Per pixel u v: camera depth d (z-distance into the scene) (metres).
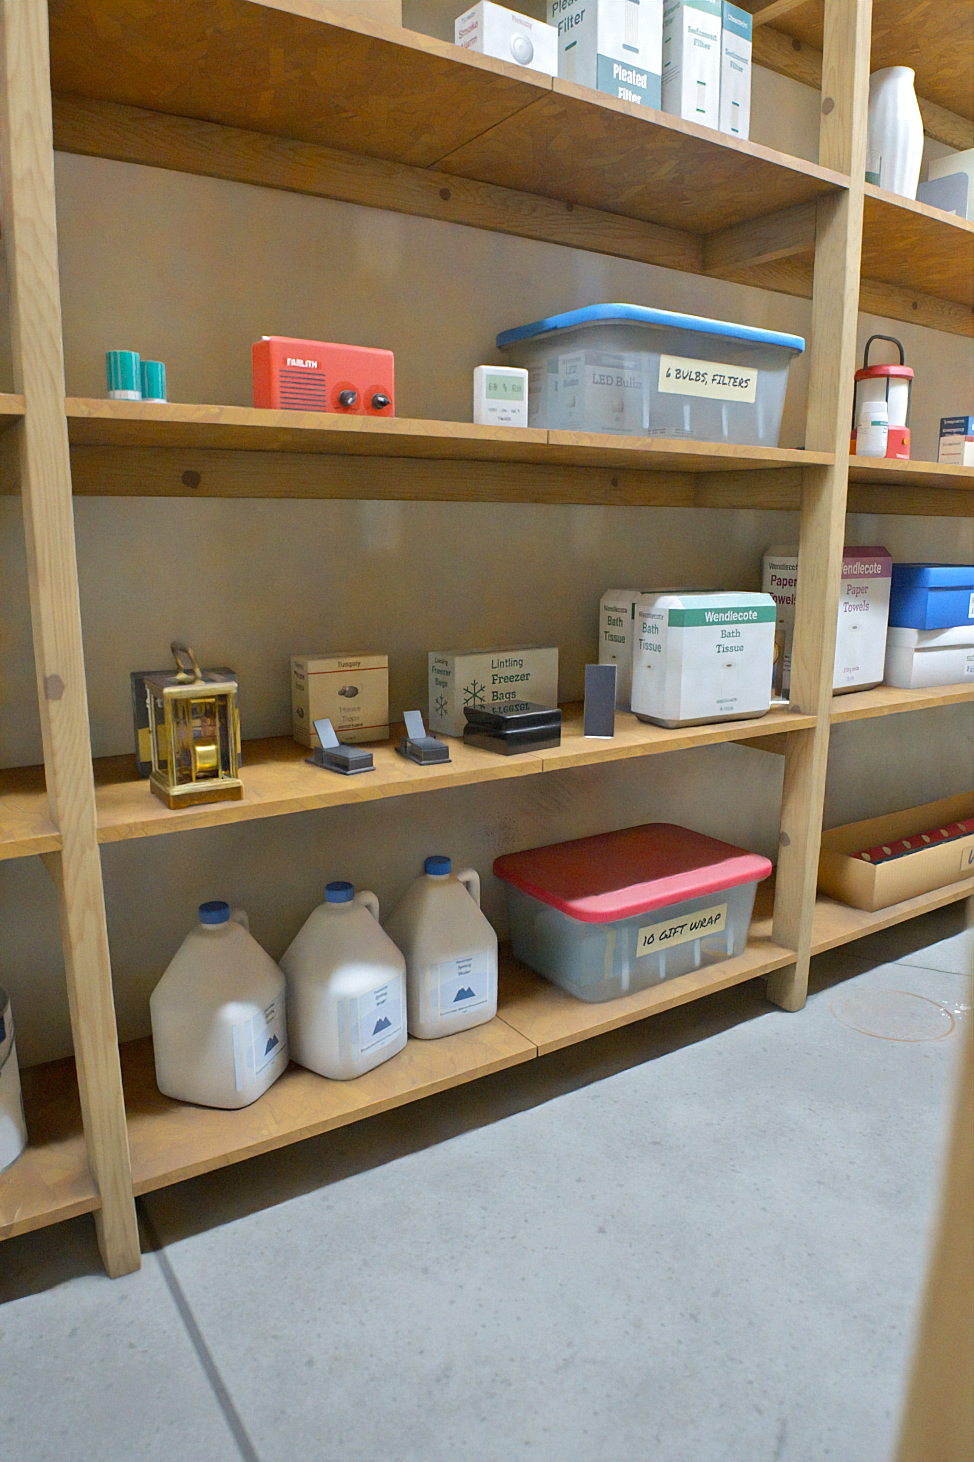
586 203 1.517
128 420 0.934
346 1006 1.252
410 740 1.287
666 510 1.762
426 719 1.549
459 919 1.392
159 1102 1.224
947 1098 1.433
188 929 1.396
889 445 1.766
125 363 0.975
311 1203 1.210
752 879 1.595
